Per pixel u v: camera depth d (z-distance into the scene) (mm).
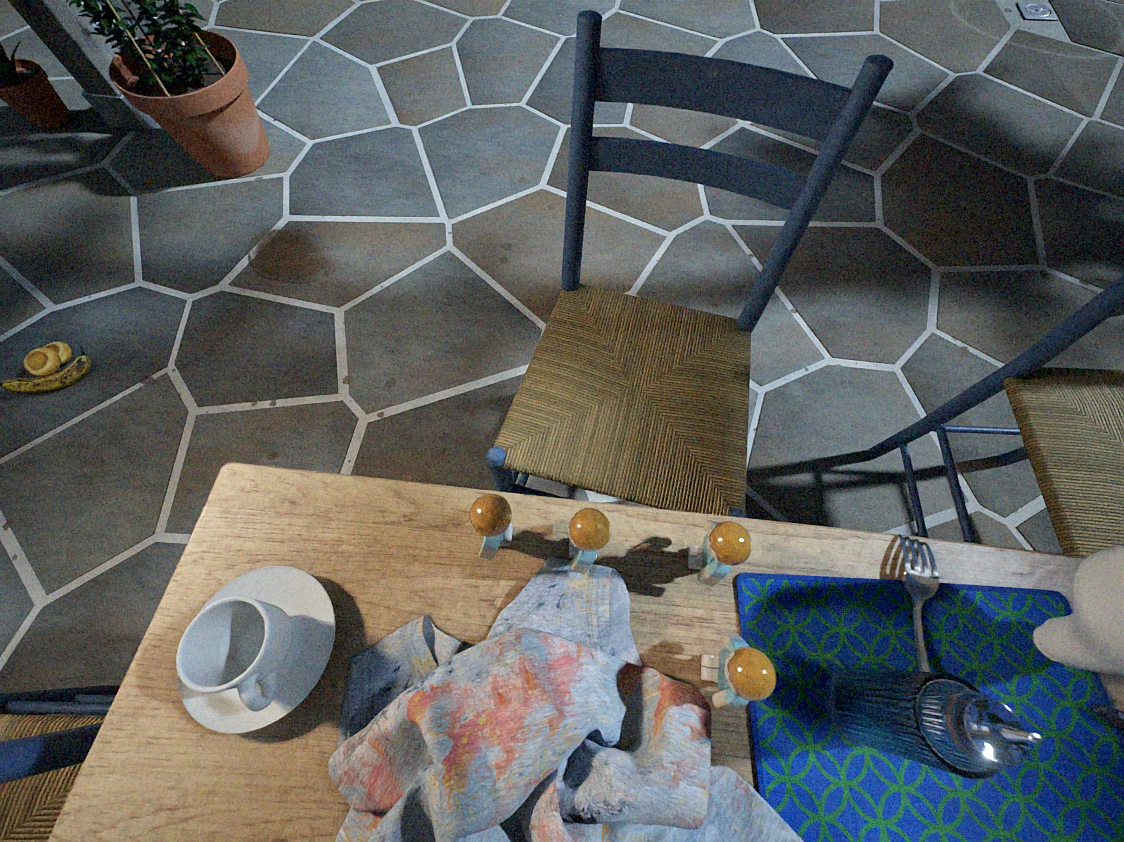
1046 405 853
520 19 2185
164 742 378
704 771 330
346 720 384
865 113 598
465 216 1658
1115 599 335
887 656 408
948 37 2154
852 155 1817
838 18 2214
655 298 1511
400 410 1337
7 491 1220
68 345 1406
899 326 1479
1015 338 1466
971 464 1288
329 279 1525
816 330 1468
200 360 1391
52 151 1752
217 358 1395
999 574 441
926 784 371
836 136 623
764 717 387
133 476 1239
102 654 1067
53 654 1067
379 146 1800
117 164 1730
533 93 1952
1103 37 2150
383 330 1444
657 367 880
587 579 409
